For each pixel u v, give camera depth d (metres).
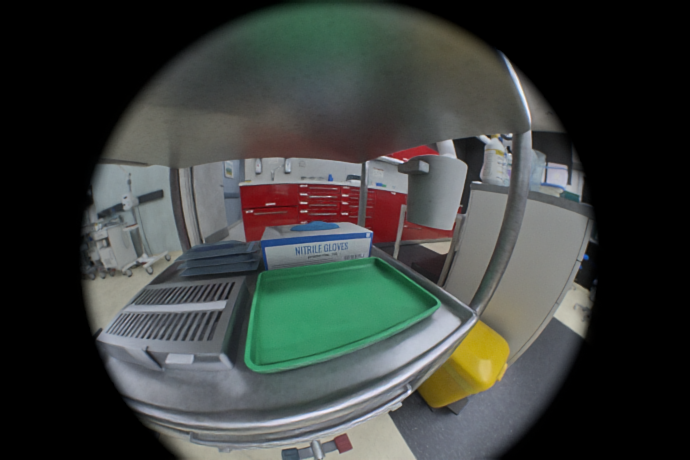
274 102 0.100
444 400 0.297
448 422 0.275
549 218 0.174
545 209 0.181
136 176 0.792
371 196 1.748
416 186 0.269
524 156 0.067
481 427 0.197
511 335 0.286
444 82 0.053
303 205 1.509
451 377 0.290
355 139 0.213
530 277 0.247
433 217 0.263
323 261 0.300
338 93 0.094
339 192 1.591
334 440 0.224
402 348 0.131
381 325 0.160
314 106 0.116
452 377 0.286
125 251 0.828
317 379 0.101
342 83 0.079
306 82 0.076
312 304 0.192
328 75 0.069
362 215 0.452
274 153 0.282
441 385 0.320
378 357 0.123
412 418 0.332
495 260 0.124
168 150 0.119
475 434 0.183
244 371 0.096
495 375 0.195
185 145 0.130
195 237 1.578
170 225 1.324
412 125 0.137
